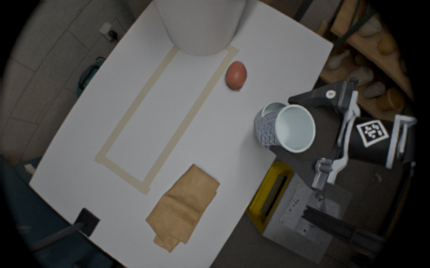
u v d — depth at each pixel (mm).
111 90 528
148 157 503
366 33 681
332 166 225
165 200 478
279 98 523
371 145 187
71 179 495
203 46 482
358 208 1237
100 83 531
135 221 481
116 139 510
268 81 529
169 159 502
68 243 566
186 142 508
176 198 476
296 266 1191
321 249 767
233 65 481
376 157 186
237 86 488
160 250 471
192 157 502
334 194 799
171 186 493
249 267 1194
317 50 542
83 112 520
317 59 538
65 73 913
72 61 912
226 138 509
